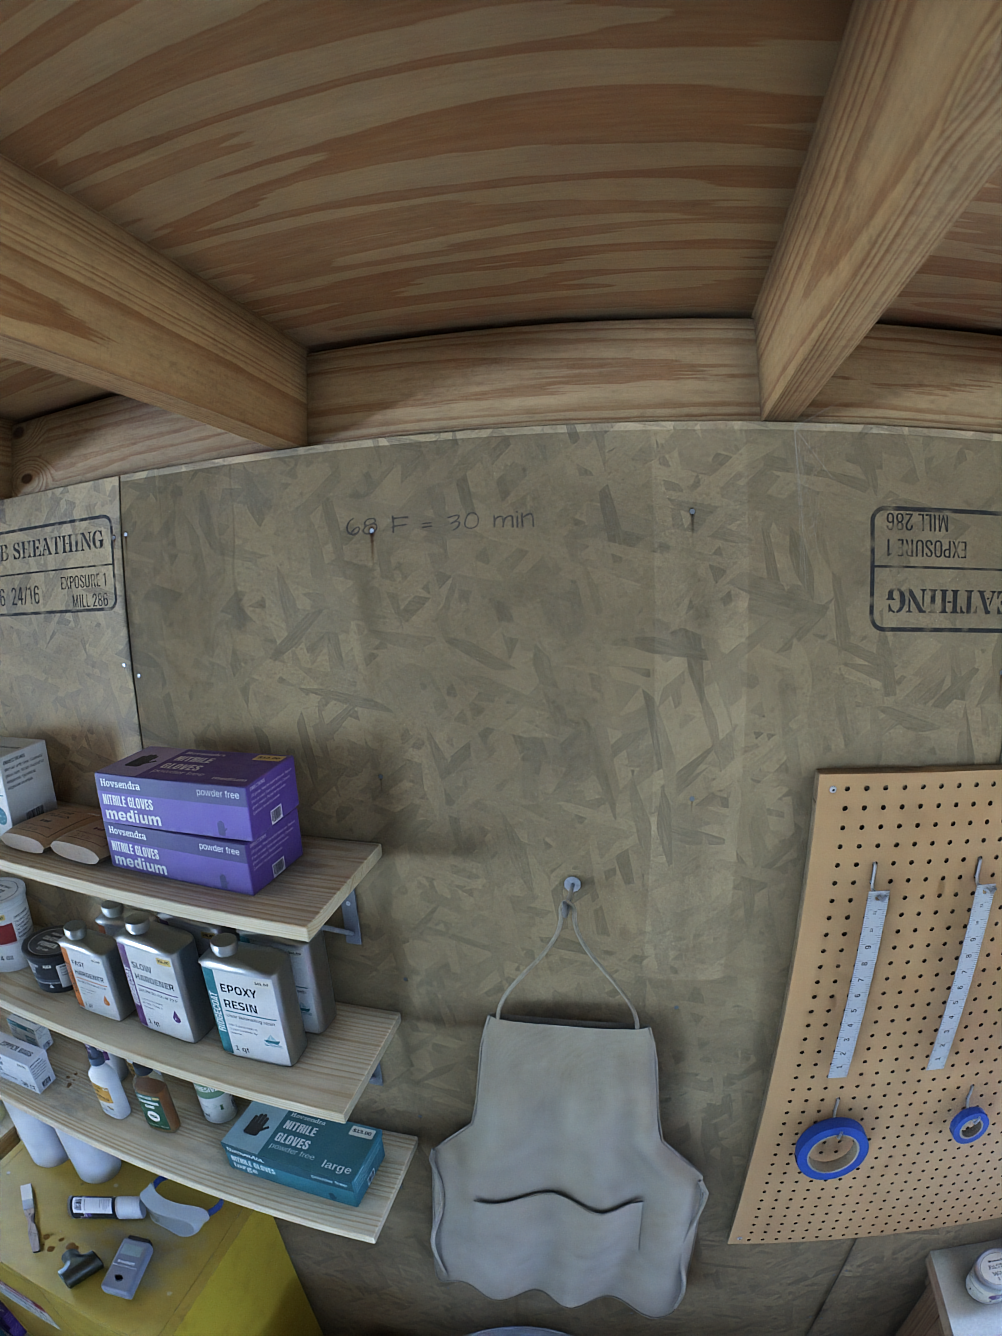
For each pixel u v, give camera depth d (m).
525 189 0.490
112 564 0.937
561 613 0.813
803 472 0.727
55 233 0.404
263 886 0.778
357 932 0.946
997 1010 0.749
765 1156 0.862
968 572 0.701
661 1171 0.842
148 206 0.454
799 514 0.736
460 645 0.845
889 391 0.704
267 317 0.728
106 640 0.963
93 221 0.441
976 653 0.714
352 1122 1.038
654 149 0.424
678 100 0.361
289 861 0.840
